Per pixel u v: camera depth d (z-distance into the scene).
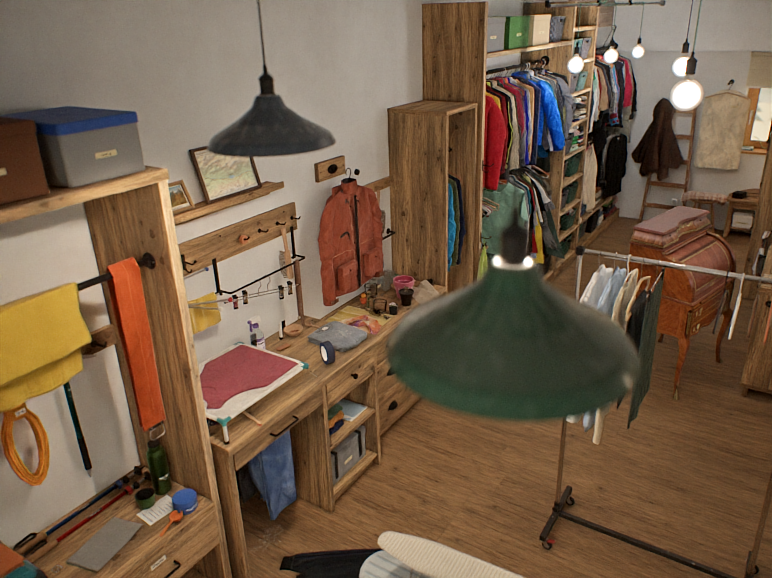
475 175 4.553
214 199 3.015
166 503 2.789
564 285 6.424
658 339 5.294
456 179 4.351
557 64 5.797
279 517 3.551
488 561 3.233
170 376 2.636
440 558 1.940
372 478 3.827
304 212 3.721
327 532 3.439
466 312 0.857
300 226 3.714
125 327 2.373
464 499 3.644
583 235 7.485
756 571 3.116
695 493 3.650
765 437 4.106
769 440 4.077
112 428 2.871
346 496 3.690
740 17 6.914
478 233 4.728
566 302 0.872
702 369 4.883
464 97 4.423
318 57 3.574
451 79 4.429
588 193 6.974
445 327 0.860
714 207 7.851
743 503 3.570
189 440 2.727
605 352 0.826
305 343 3.564
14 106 2.267
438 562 1.926
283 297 3.433
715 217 7.883
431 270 4.494
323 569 3.196
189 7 2.801
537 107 5.263
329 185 3.873
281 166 3.483
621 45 7.628
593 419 2.981
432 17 4.351
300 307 3.659
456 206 4.341
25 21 2.247
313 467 3.521
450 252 4.429
